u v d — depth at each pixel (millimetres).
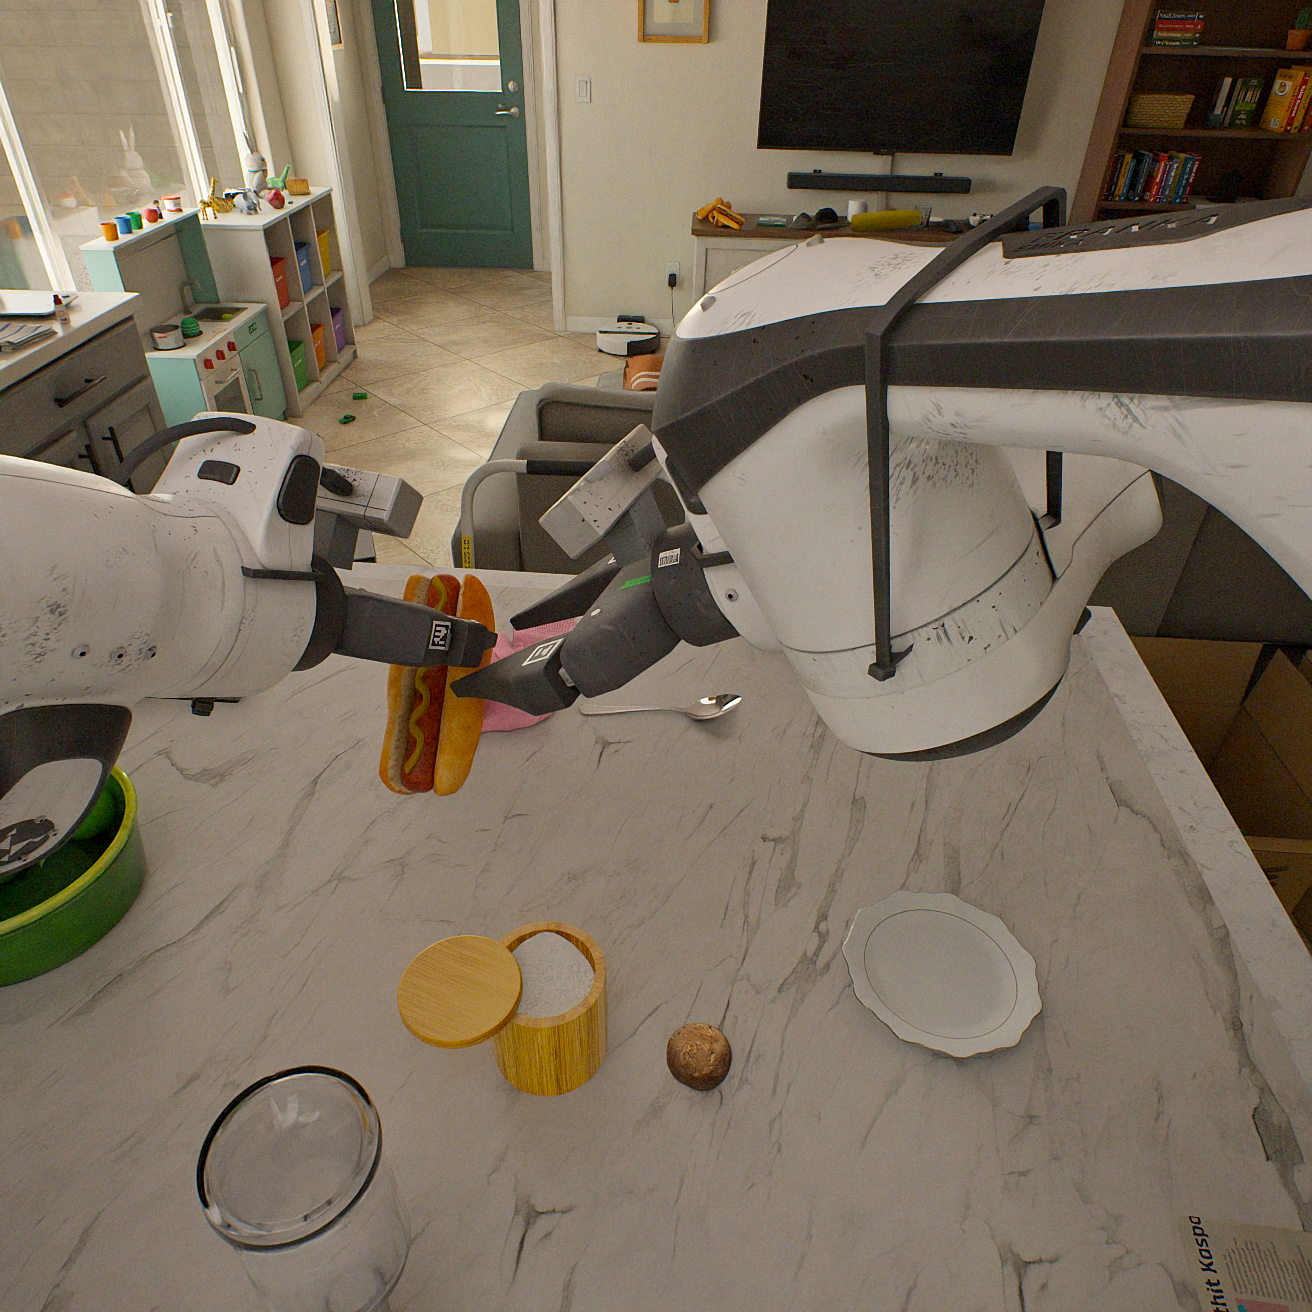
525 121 5687
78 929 761
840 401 239
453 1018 624
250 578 386
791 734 1019
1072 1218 620
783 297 256
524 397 2682
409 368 4625
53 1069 696
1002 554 282
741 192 4670
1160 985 767
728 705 1033
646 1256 599
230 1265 591
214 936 795
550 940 693
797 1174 642
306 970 769
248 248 3677
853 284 243
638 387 2920
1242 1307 577
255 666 404
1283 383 146
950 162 4532
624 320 5010
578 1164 646
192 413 3399
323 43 4423
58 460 2152
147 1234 605
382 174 5905
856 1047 720
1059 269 193
